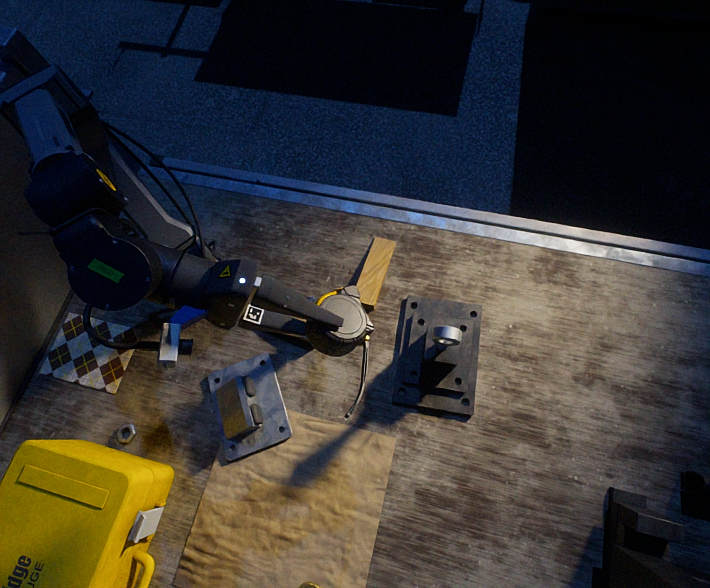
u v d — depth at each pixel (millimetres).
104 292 314
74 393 758
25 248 722
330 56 1826
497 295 761
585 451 659
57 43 1995
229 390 702
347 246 820
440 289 774
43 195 338
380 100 1717
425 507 649
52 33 2024
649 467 645
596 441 663
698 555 600
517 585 605
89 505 576
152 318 798
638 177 1498
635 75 1660
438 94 1704
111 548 562
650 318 725
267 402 717
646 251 787
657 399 678
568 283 759
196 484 687
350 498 661
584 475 648
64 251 303
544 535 624
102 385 757
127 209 618
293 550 641
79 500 577
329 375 733
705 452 646
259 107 1754
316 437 697
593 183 1504
